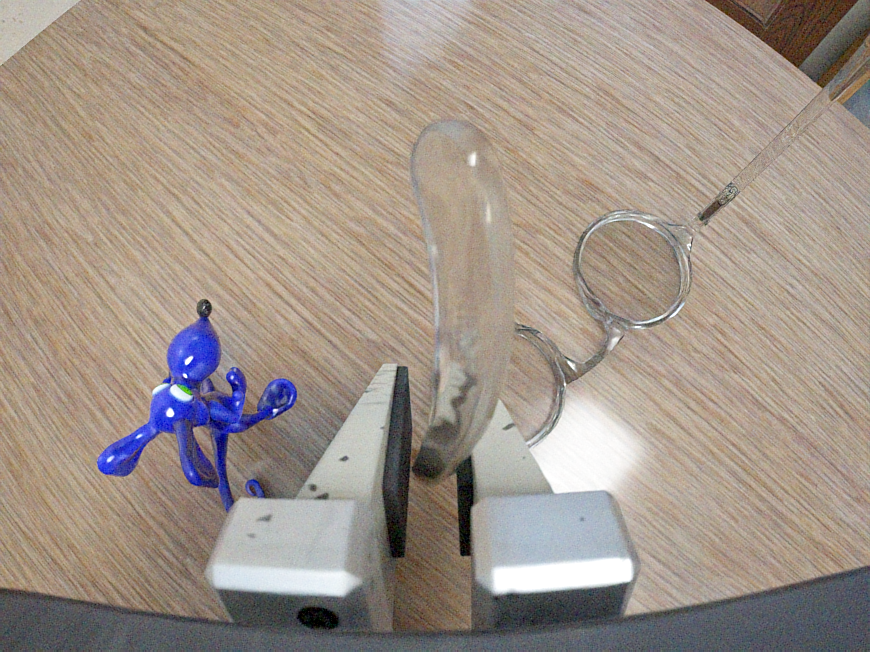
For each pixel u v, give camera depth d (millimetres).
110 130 201
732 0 961
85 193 192
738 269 194
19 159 196
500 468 62
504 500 50
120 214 190
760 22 953
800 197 205
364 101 207
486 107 208
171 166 196
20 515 156
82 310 179
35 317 177
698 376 182
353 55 214
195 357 127
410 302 185
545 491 57
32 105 205
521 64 216
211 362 130
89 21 220
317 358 178
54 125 202
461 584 160
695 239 196
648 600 160
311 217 192
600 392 179
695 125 212
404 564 161
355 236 191
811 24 859
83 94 207
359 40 216
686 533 166
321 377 176
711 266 194
